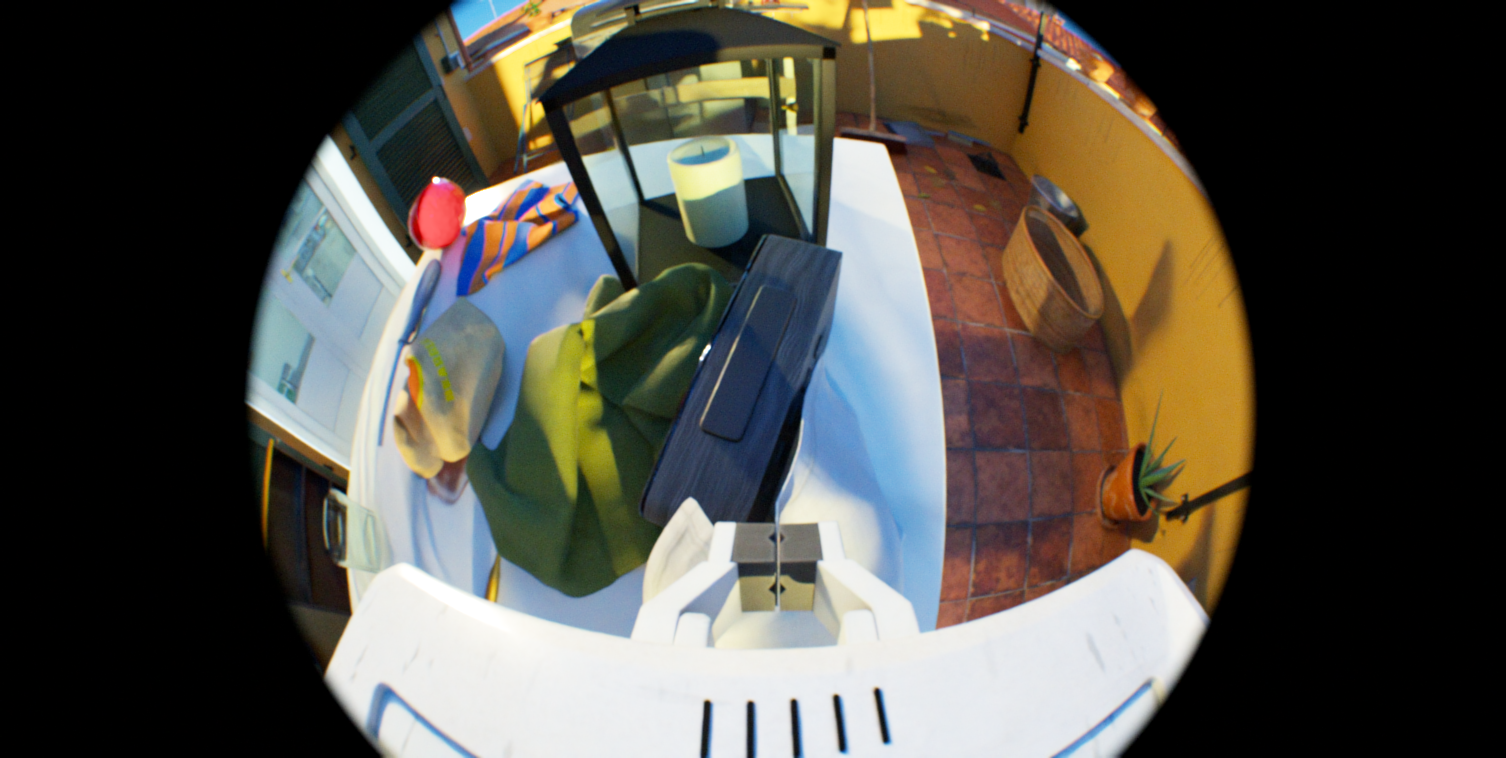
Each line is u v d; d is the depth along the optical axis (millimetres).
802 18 1046
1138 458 690
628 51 108
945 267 1205
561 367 218
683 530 126
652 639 62
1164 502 584
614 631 216
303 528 371
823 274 194
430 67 510
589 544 236
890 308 287
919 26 893
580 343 229
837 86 1511
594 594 226
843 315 287
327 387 906
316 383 795
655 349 249
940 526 227
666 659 50
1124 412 946
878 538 160
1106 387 993
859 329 281
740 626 129
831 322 260
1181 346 509
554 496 212
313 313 670
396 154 764
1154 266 592
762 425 168
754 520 181
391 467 271
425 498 256
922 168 1440
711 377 177
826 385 248
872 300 290
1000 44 742
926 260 1219
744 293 192
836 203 334
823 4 913
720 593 81
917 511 232
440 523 247
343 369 1054
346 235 782
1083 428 953
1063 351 1039
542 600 224
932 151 1511
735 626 127
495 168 1878
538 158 1790
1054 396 1005
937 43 973
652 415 227
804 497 123
